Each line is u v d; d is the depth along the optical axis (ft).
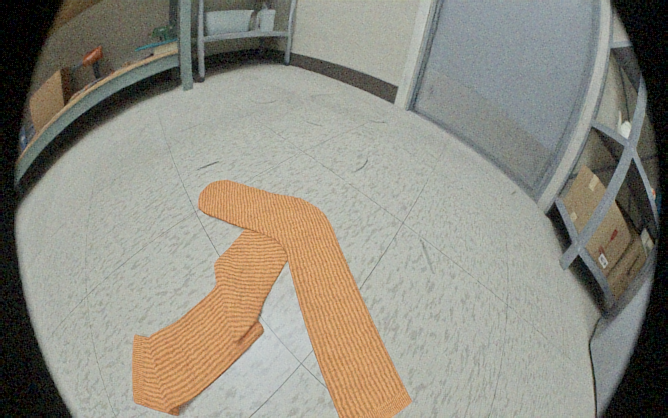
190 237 0.900
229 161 1.412
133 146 1.318
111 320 0.409
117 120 1.673
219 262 0.809
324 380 0.609
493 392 0.540
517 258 1.249
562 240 1.681
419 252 1.148
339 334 0.746
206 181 1.215
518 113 2.154
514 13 1.438
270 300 0.802
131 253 0.691
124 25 1.418
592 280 1.128
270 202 1.167
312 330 0.738
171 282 0.701
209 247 0.897
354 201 1.359
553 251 1.433
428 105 3.233
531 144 2.153
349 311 0.825
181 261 0.792
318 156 1.666
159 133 1.545
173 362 0.454
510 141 2.430
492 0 1.588
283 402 0.523
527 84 1.842
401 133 2.443
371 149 1.939
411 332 0.798
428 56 2.811
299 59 4.326
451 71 2.685
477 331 0.803
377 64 3.291
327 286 0.893
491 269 1.129
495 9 1.640
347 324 0.782
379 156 1.872
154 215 0.910
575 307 0.836
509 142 2.450
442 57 2.674
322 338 0.722
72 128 1.137
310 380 0.605
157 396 0.330
